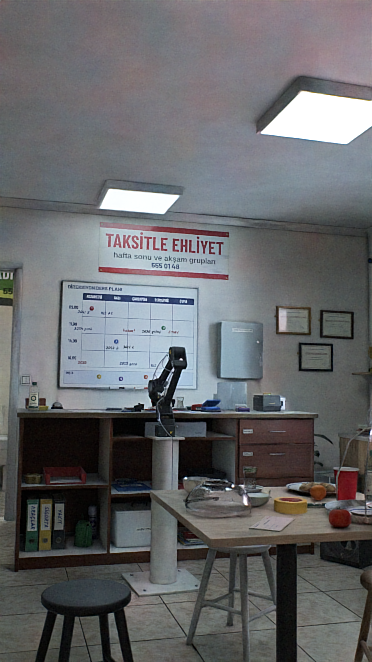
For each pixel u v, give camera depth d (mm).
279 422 4319
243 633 2629
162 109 3607
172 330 5700
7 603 3273
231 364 5713
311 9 2628
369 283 6253
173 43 2907
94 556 3949
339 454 6045
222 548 2732
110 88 3361
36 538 3990
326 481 4993
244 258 5948
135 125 3836
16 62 3103
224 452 4456
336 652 2733
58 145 4180
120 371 5549
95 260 5580
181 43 2906
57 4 2622
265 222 5989
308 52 2967
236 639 2855
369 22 2715
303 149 4181
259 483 4248
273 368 5938
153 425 4101
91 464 4501
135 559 4044
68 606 1959
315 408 6017
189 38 2863
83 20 2735
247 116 3683
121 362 5557
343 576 3832
